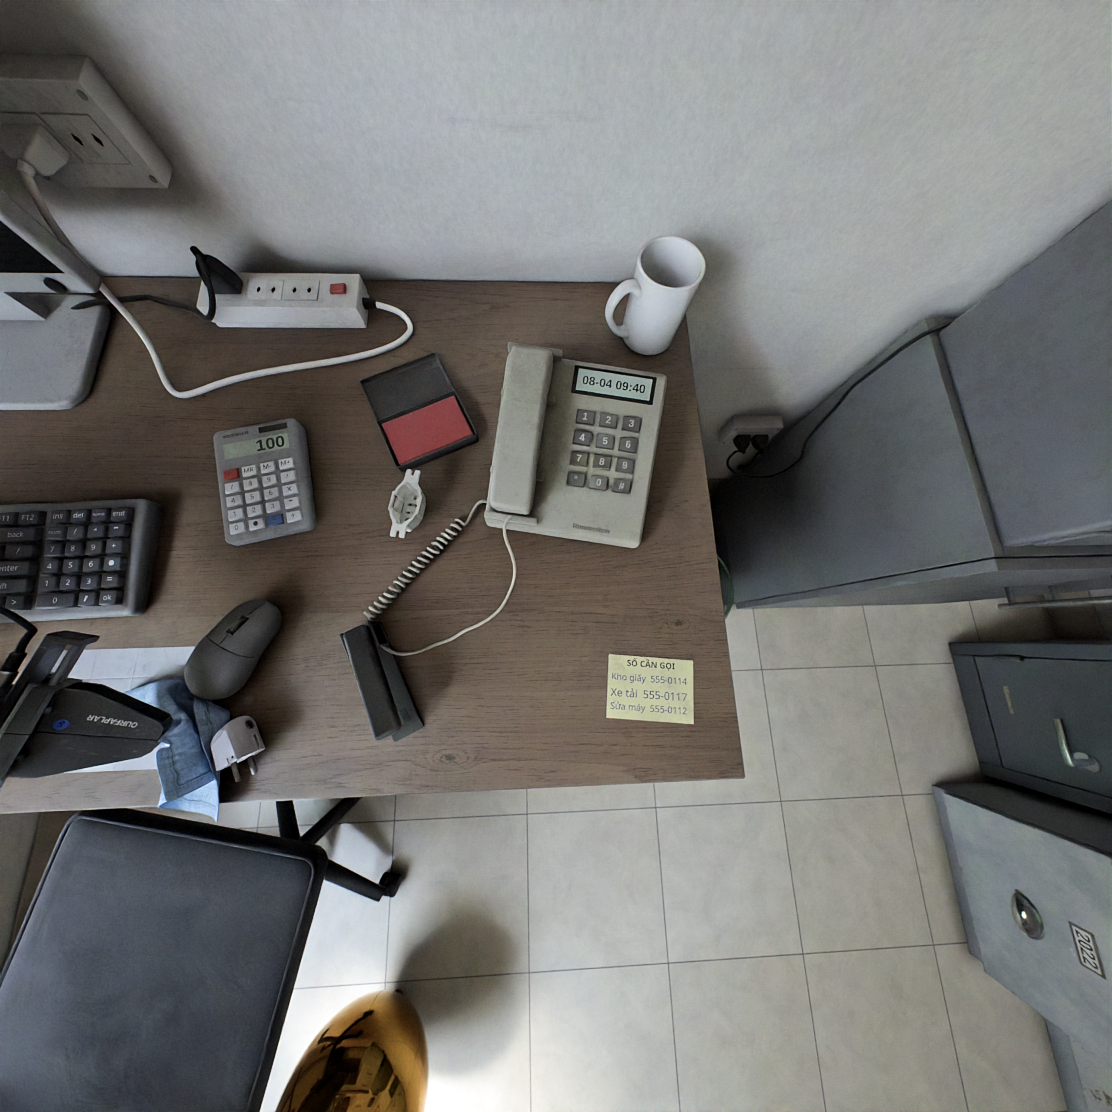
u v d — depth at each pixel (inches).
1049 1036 37.69
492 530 16.48
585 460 15.30
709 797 41.40
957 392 20.19
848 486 26.94
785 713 43.66
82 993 21.16
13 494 16.03
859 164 15.16
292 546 15.99
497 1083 35.33
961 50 12.23
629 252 18.37
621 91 12.93
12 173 14.65
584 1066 35.85
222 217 16.36
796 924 39.07
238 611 14.31
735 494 42.37
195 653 13.60
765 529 36.91
